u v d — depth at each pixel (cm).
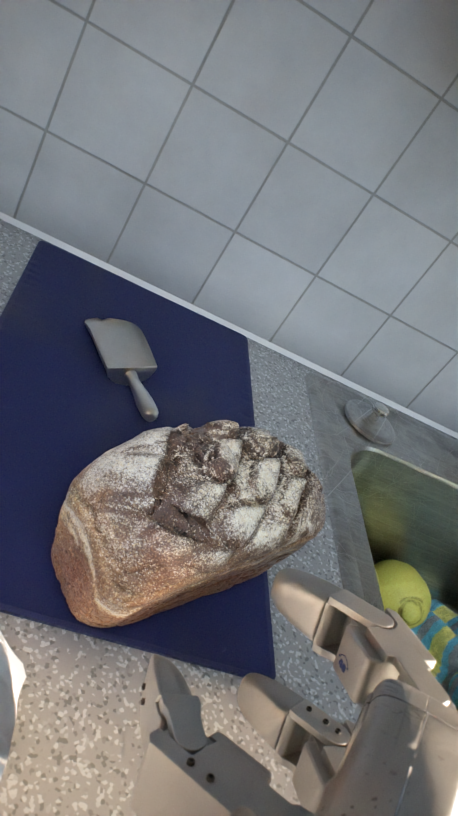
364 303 68.9
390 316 70.0
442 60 54.2
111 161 59.2
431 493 71.3
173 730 20.3
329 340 71.9
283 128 57.5
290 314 69.7
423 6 51.7
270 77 54.9
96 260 65.2
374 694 20.9
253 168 59.8
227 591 42.3
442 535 75.3
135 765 31.4
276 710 28.0
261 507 35.1
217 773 19.1
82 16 51.8
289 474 38.9
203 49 53.5
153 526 31.1
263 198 61.6
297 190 61.1
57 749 30.1
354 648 24.2
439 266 66.3
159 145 58.3
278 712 27.9
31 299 54.7
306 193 61.3
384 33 52.9
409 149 58.8
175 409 53.9
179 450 34.6
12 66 54.1
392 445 69.7
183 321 65.6
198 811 18.4
